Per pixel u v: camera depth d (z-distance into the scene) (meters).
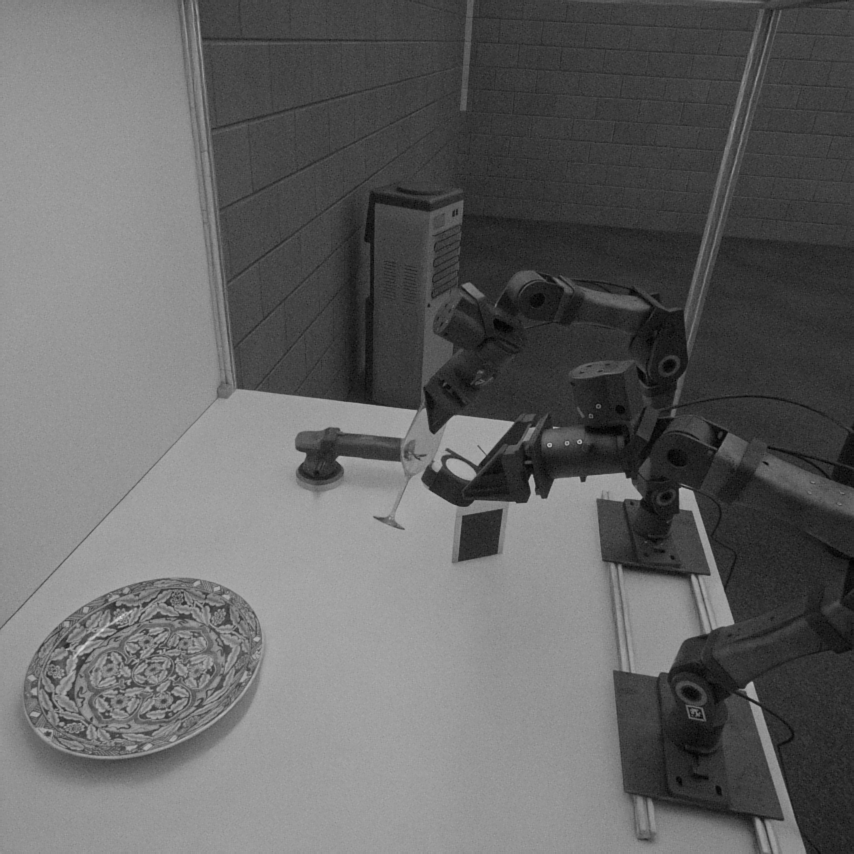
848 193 6.652
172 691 0.954
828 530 0.671
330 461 1.409
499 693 0.991
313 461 1.394
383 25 3.367
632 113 6.617
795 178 6.663
